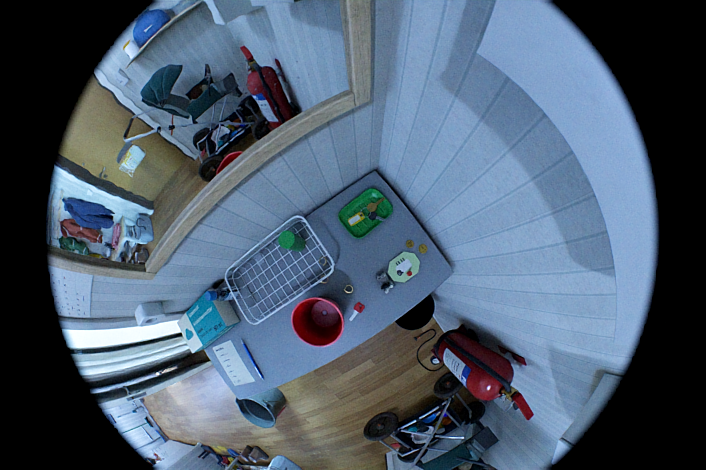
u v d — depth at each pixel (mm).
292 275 463
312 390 1133
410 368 1133
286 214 435
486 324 455
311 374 1162
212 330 381
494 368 323
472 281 416
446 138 231
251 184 272
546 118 82
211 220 266
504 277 280
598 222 68
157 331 733
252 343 433
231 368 417
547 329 190
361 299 444
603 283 66
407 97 235
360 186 496
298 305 356
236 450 913
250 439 987
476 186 238
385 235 469
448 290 627
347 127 299
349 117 278
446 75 150
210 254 339
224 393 1122
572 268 119
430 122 236
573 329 122
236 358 424
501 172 179
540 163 118
